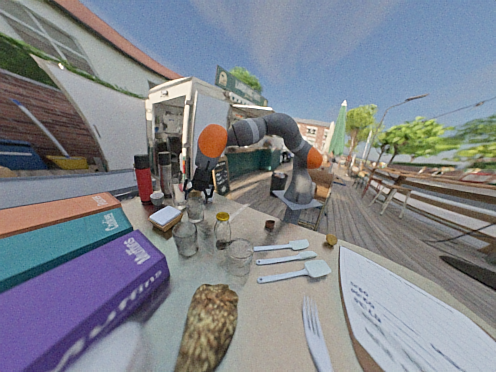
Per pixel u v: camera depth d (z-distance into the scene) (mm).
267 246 455
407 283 373
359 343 248
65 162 2713
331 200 3022
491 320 1180
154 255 265
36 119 2685
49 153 2874
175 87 1986
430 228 2282
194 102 1848
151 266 243
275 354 215
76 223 337
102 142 2122
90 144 3123
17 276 252
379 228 1975
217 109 2243
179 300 253
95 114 2019
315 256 421
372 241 1648
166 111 3335
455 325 327
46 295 219
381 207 2879
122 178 837
